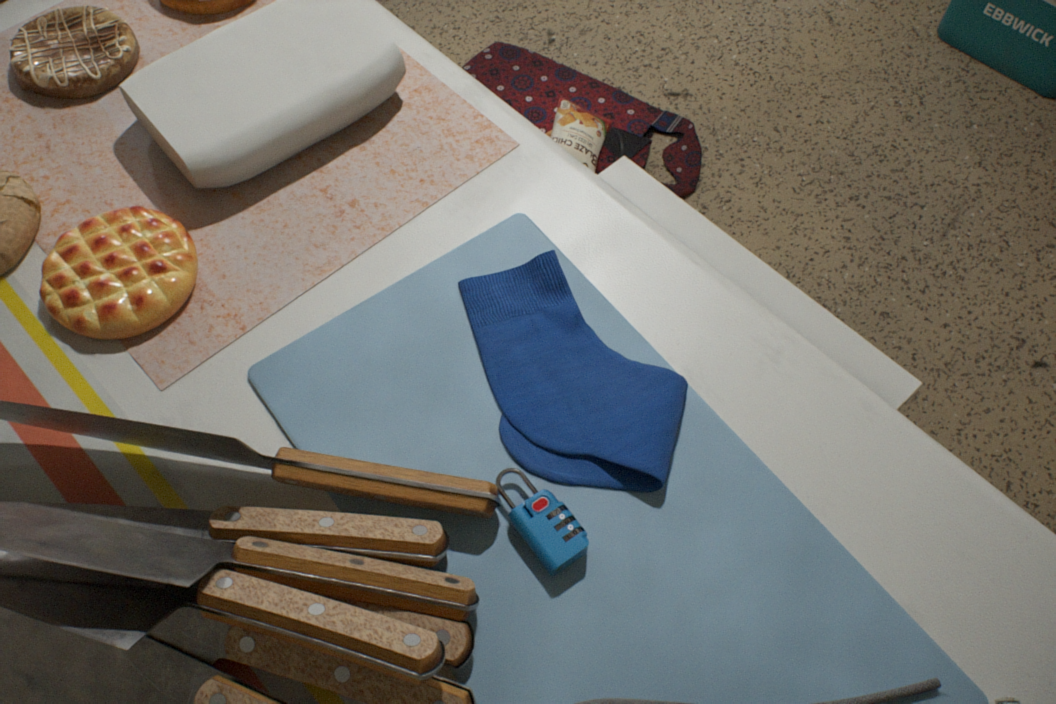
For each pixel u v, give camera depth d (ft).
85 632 1.449
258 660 1.516
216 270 2.013
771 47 6.441
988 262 5.525
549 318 1.928
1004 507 1.748
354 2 2.449
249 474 1.777
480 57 6.303
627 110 6.055
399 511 1.729
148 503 1.744
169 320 1.948
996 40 6.177
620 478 1.755
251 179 2.141
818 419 1.838
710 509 1.732
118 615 1.483
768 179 5.845
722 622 1.627
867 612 1.636
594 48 6.434
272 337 1.931
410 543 1.620
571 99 6.102
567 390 1.840
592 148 5.689
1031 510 4.745
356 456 1.785
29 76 2.230
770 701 1.561
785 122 6.088
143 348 1.914
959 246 5.584
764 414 1.843
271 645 1.515
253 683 1.582
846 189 5.805
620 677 1.580
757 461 1.781
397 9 6.630
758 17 6.594
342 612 1.483
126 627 1.462
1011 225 5.665
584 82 6.181
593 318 1.943
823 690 1.570
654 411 1.780
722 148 5.974
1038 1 5.819
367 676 1.490
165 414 1.841
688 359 1.906
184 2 2.384
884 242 5.598
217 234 2.061
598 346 1.900
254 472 1.779
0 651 1.569
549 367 1.868
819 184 5.825
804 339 1.943
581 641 1.610
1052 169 5.890
